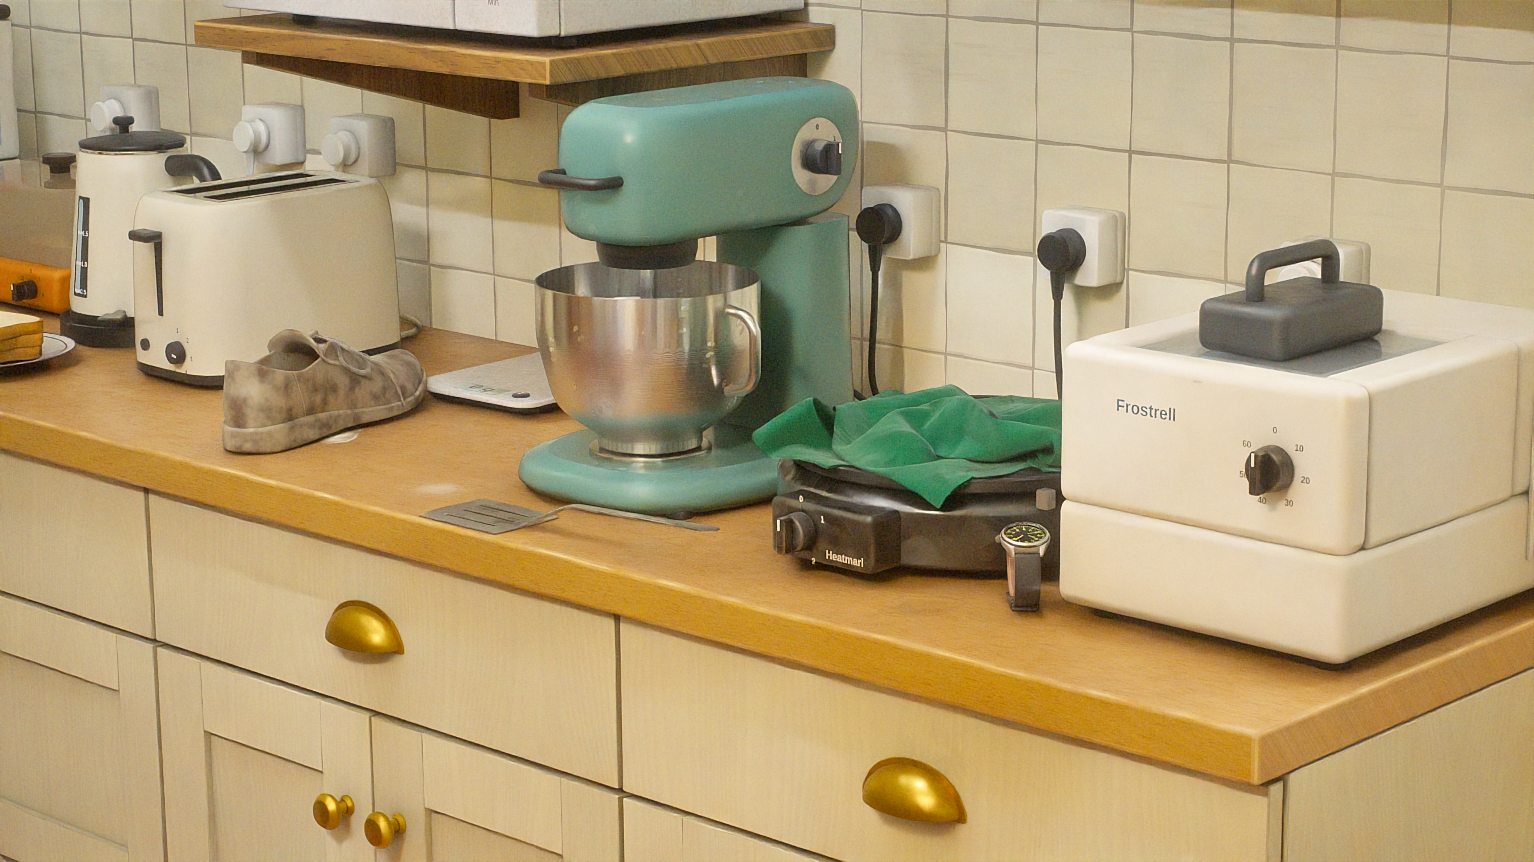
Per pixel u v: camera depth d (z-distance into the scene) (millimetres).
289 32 3078
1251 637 2334
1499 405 2394
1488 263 2650
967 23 2989
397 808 2889
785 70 3114
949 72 3014
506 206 3477
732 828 2601
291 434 3015
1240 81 2789
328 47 3040
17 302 3708
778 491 2675
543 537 2701
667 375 2746
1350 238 2739
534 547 2671
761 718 2543
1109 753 2301
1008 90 2969
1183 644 2385
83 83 3982
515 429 3097
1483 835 2433
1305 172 2759
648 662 2624
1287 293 2393
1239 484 2317
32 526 3224
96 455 3088
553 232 3433
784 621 2478
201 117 3827
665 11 2971
